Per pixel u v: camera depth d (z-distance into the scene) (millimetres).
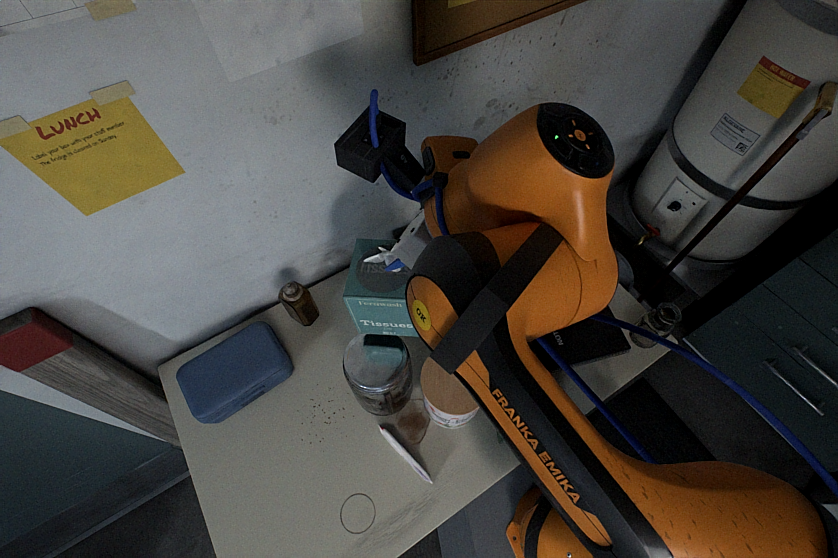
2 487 976
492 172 328
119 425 1030
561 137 291
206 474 825
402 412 885
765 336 1348
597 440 252
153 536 1398
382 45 674
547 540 559
